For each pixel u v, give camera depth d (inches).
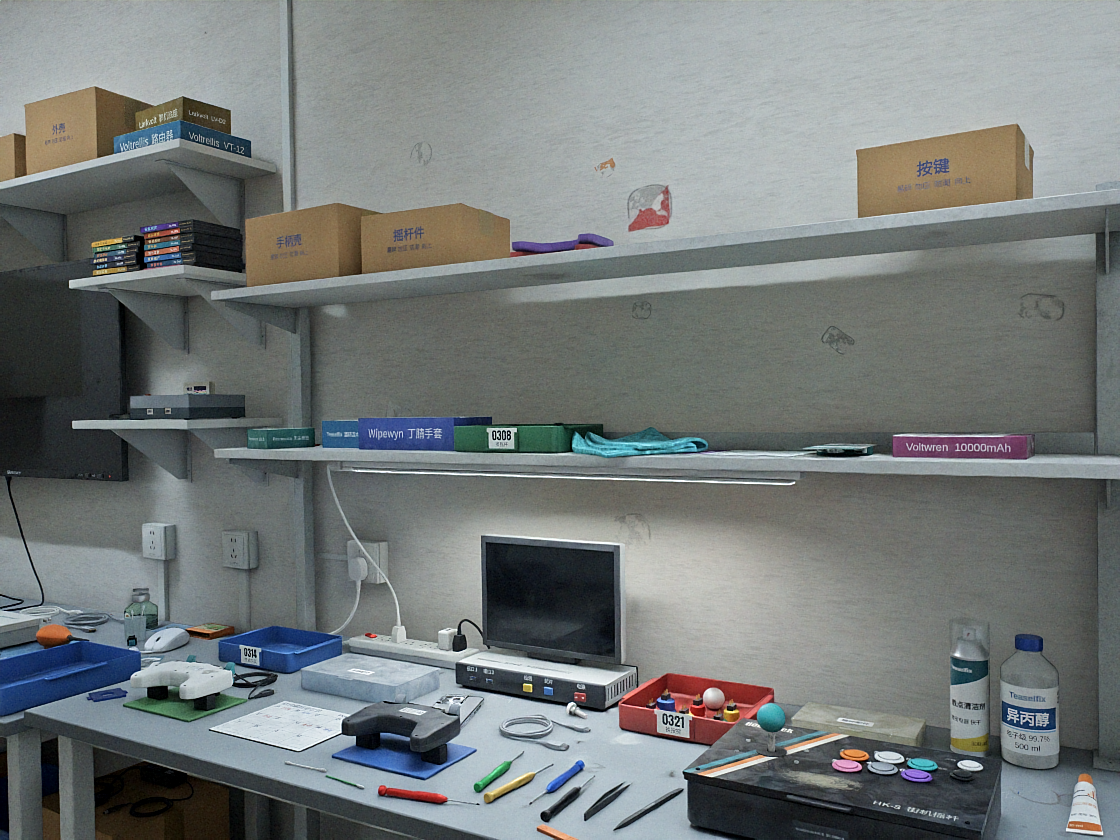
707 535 63.74
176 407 84.18
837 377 59.02
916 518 56.77
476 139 72.86
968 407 55.14
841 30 58.41
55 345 96.43
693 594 64.37
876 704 58.23
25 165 89.81
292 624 84.43
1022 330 53.59
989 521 54.70
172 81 91.26
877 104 57.41
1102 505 50.11
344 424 71.81
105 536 98.41
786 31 60.19
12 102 105.48
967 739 51.02
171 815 77.63
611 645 62.08
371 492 79.23
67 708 61.74
